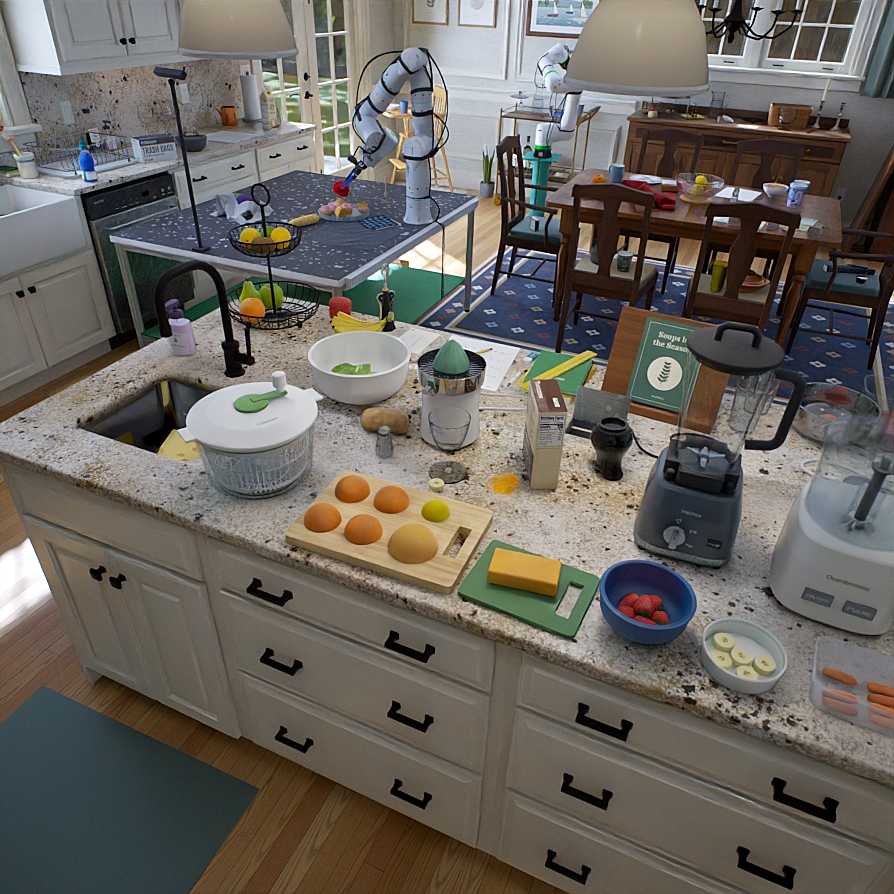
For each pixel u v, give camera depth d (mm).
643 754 1231
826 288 3902
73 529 1661
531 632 1179
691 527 1277
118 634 1857
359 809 1844
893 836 1065
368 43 6431
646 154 5947
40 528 1715
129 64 3844
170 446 1807
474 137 6996
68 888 1658
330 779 1910
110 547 1645
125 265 3478
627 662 1133
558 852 1479
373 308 4032
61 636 2290
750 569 1322
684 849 1293
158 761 1930
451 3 6459
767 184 4323
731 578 1300
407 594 1244
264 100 4700
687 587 1175
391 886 1690
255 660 1602
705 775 1177
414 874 1714
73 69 3556
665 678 1109
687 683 1102
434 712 1407
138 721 2040
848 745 1020
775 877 1183
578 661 1136
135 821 1793
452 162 7221
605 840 1393
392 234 3527
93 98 4045
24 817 1793
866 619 1154
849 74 5518
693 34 1045
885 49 5278
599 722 1178
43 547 1760
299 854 1746
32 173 3547
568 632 1170
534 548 1354
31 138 3775
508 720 1352
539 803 1430
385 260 3261
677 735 1146
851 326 4567
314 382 1875
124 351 3991
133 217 3766
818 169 5486
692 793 1205
